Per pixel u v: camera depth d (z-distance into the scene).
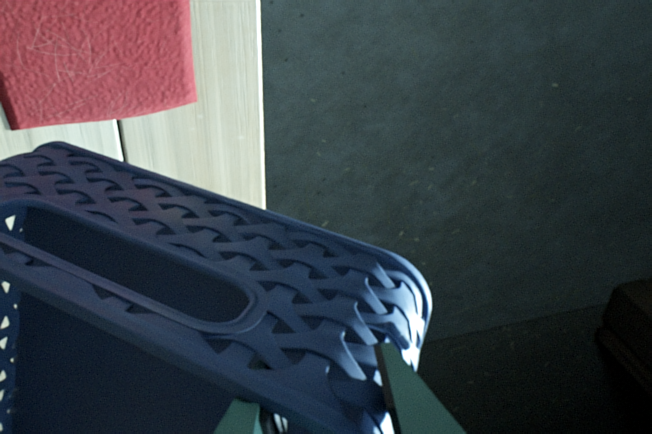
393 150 1.619
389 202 1.713
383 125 1.572
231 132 0.419
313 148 1.579
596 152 1.722
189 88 0.396
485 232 1.829
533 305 2.042
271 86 1.466
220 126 0.415
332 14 1.390
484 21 1.453
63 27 0.363
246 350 0.180
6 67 0.371
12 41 0.363
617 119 1.669
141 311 0.192
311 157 1.594
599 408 2.444
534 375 2.259
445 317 2.012
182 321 0.186
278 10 1.367
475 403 2.302
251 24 0.379
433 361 2.129
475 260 1.887
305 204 1.675
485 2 1.427
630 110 1.658
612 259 1.974
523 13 1.456
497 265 1.913
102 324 0.183
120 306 0.190
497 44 1.492
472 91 1.554
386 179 1.668
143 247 0.231
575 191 1.791
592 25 1.500
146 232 0.240
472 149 1.654
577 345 2.197
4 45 0.364
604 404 2.433
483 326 2.064
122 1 0.360
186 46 0.380
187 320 0.188
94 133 0.404
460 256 1.868
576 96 1.608
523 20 1.466
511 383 2.266
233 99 0.405
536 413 2.398
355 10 1.393
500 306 2.021
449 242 1.830
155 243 0.232
